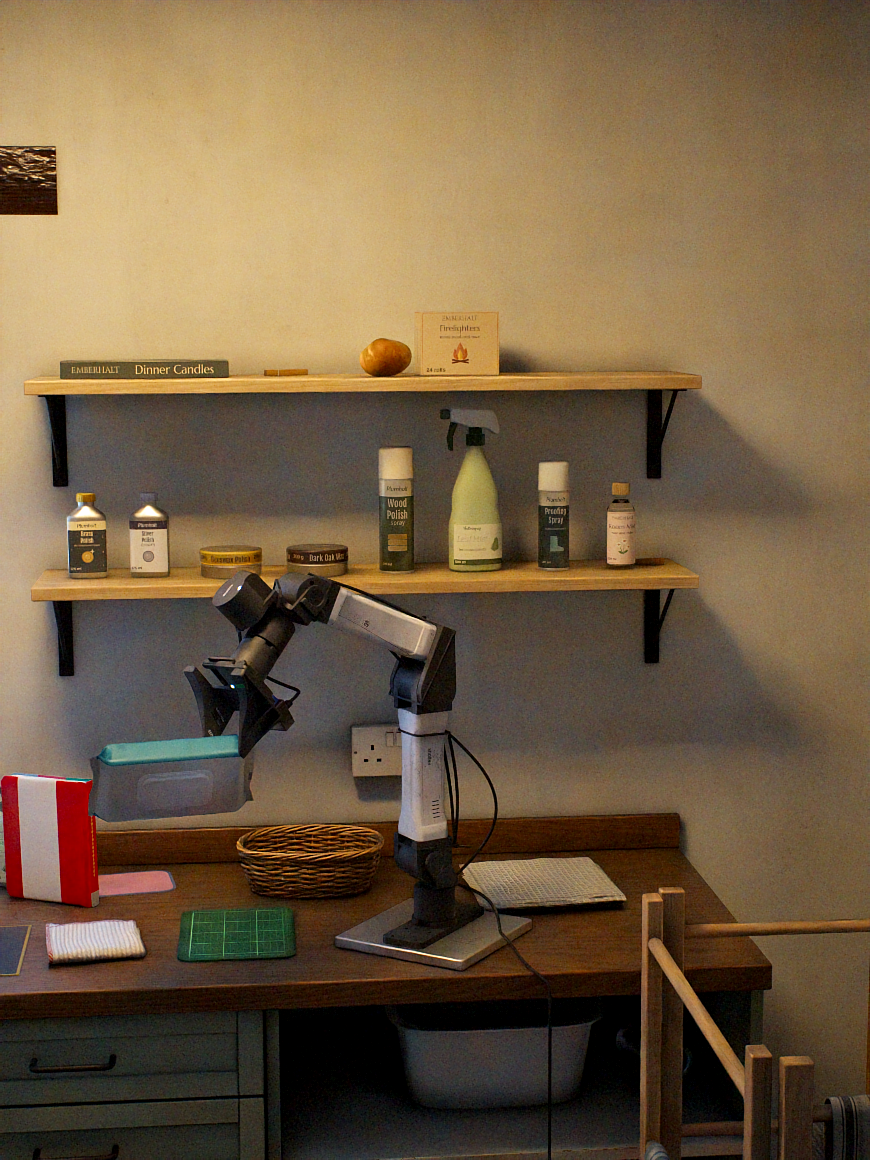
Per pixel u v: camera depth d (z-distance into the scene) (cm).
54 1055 273.7
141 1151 277.0
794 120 324.7
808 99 324.4
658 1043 256.1
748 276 327.7
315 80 316.1
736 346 329.3
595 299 325.8
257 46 314.5
